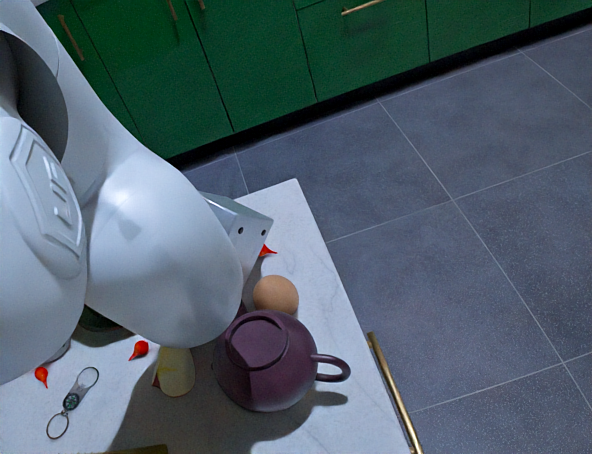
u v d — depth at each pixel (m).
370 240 1.560
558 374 1.096
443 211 1.523
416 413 1.179
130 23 1.666
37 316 0.107
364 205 1.659
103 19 1.649
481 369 1.182
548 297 1.222
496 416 1.099
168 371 0.492
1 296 0.099
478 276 1.341
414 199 1.595
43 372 0.574
